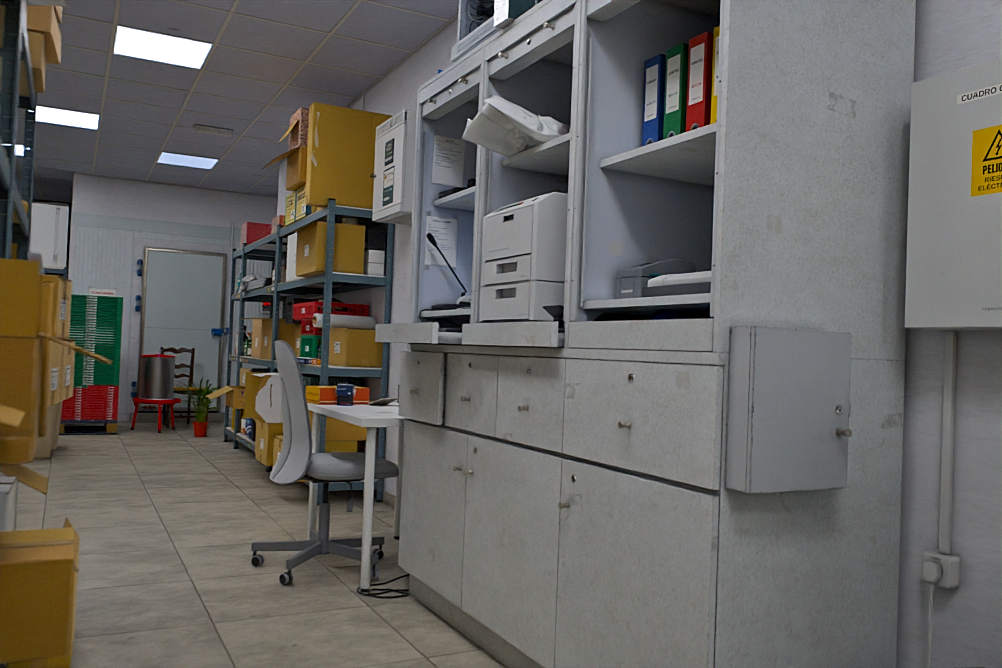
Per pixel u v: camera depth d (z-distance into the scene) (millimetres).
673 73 2379
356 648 2862
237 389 6843
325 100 6595
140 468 6598
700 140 2100
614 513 2164
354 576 3753
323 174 5438
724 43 1872
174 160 9040
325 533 3871
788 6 1944
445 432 3143
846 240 2034
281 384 3803
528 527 2557
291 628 3037
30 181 3340
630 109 2504
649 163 2371
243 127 7528
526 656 2575
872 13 2077
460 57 3380
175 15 4980
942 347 2067
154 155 8830
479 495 2865
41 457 6875
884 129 2097
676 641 1927
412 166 4867
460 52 3348
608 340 2223
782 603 1936
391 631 3047
